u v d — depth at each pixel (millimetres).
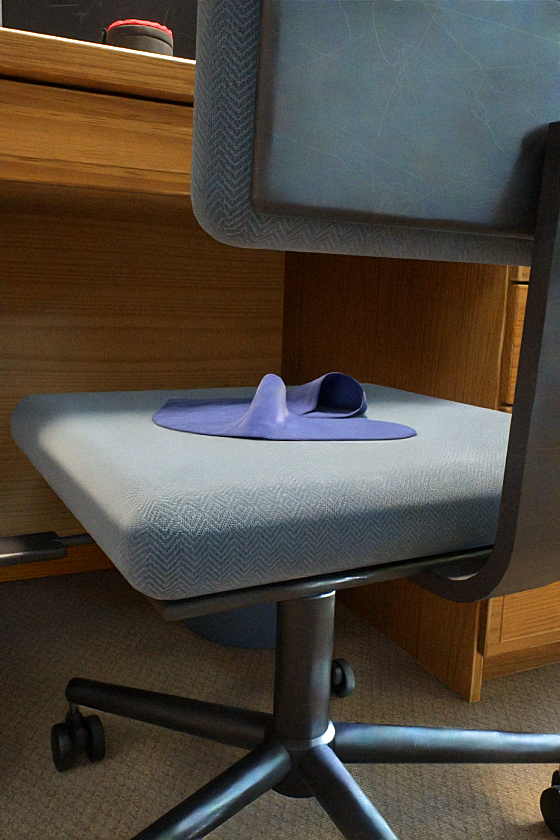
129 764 840
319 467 470
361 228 364
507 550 417
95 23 1077
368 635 1178
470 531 481
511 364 898
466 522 476
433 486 468
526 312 396
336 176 334
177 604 401
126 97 656
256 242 350
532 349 393
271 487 425
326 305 1302
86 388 1324
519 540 413
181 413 638
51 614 1212
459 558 493
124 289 1322
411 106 344
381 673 1061
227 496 408
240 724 725
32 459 630
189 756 858
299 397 698
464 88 355
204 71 327
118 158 658
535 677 1066
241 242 349
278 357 1476
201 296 1386
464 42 349
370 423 624
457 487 476
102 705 804
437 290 1016
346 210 341
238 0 312
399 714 959
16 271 1240
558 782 764
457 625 1006
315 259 1332
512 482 411
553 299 385
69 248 1270
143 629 1171
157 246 1334
